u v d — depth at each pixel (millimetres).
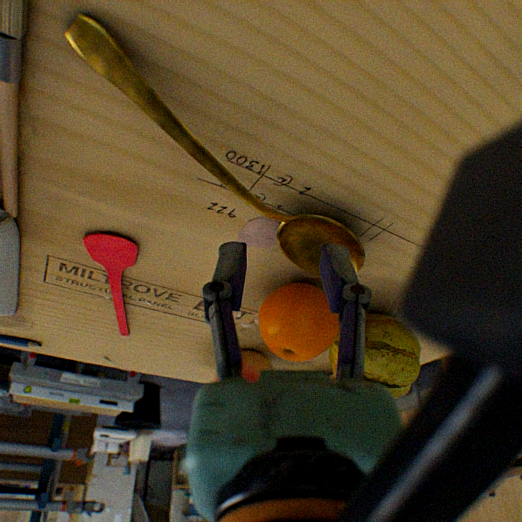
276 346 306
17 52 149
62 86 172
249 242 284
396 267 317
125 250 284
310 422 86
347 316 134
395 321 361
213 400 91
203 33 155
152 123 193
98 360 516
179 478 7689
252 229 271
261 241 283
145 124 194
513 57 162
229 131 199
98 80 171
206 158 185
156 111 169
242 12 148
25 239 276
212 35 155
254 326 414
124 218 258
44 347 475
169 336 439
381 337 332
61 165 215
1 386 2229
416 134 201
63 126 192
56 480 2154
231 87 177
